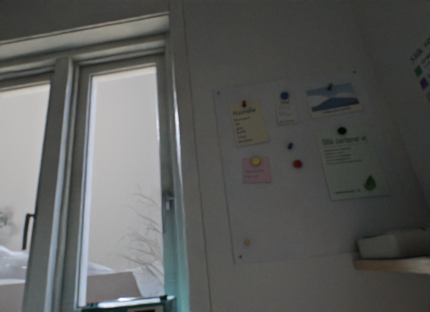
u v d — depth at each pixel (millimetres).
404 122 741
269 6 984
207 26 985
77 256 883
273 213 721
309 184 736
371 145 753
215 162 802
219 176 786
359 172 730
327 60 878
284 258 680
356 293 647
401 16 695
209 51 945
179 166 809
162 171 950
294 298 658
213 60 930
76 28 1044
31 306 795
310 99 823
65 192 940
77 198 953
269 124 811
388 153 740
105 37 1089
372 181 718
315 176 742
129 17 1028
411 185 716
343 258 676
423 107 663
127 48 1107
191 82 910
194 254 707
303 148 773
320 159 756
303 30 930
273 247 692
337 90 823
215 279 693
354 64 861
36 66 1147
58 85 1069
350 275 661
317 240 686
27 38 1063
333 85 830
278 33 938
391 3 726
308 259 684
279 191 739
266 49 920
